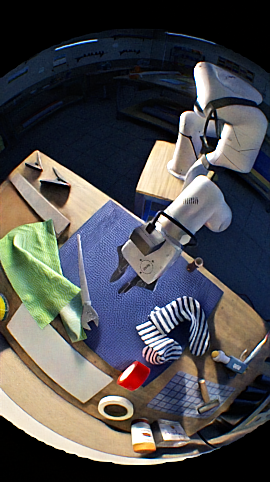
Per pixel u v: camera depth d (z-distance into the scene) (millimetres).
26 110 1898
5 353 342
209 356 445
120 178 1708
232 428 266
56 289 480
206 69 140
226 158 263
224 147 255
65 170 659
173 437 199
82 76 1745
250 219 1647
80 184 633
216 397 374
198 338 464
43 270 492
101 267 528
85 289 478
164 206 1618
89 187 629
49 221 551
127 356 435
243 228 1599
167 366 432
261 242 1560
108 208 597
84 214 589
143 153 1861
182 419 338
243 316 492
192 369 429
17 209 582
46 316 462
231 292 521
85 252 541
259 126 175
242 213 1663
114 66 2329
